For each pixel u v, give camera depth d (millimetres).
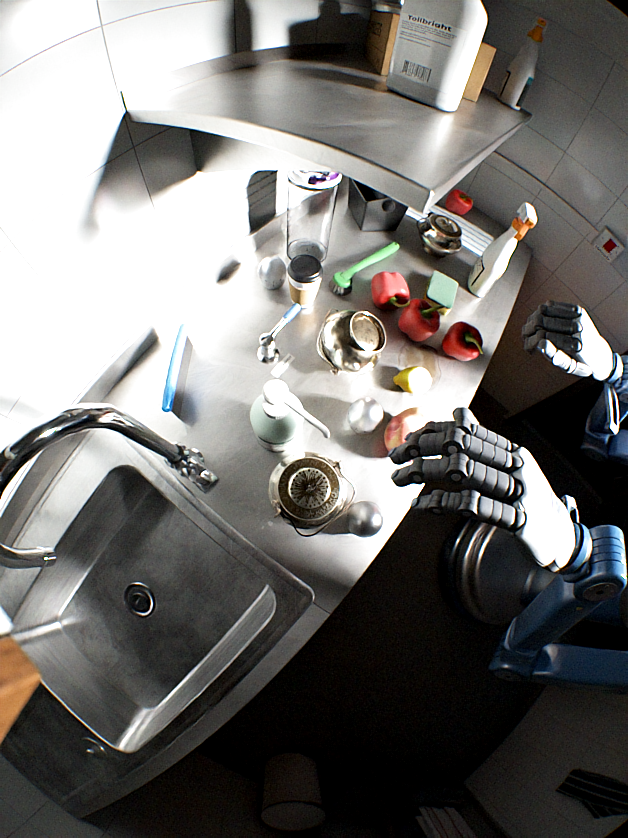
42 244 272
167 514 677
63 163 216
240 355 596
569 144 405
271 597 541
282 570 485
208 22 165
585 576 238
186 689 487
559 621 296
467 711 1066
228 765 904
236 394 573
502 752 829
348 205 737
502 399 1463
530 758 639
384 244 706
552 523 243
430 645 1205
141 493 666
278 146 199
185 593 626
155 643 581
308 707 1096
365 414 499
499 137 232
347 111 206
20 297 289
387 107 219
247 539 501
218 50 220
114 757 325
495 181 683
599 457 682
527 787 459
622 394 402
